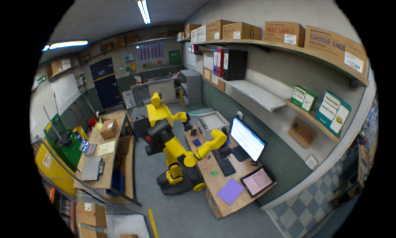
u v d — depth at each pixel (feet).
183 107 11.175
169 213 3.895
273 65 2.489
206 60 6.237
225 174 3.474
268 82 2.847
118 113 5.852
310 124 1.838
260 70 2.993
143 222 2.926
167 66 11.669
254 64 3.139
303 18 1.063
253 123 3.914
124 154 5.769
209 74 6.346
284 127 2.636
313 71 1.477
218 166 3.802
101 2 1.215
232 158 4.075
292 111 2.302
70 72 4.783
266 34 1.600
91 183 2.111
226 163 3.838
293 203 3.638
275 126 2.955
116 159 5.336
